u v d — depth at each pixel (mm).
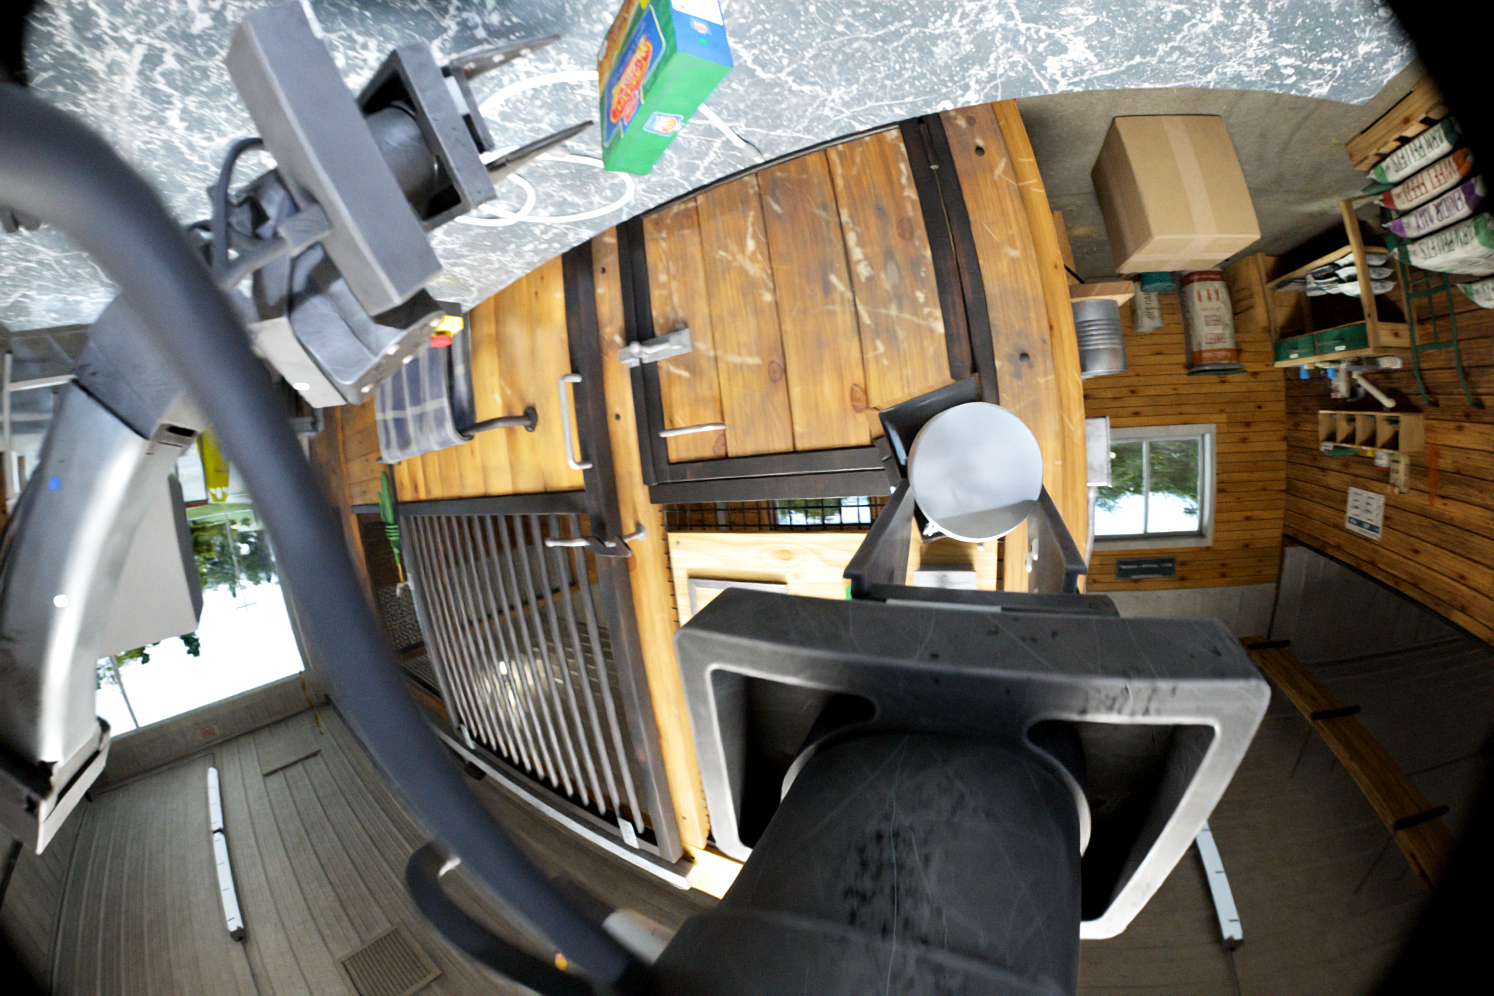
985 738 55
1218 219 838
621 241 880
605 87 265
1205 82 181
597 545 915
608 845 1185
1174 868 1217
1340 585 1660
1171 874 1195
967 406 115
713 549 886
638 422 927
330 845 2120
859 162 611
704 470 861
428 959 1425
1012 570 596
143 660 20525
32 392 883
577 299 876
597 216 573
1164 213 960
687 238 803
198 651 26266
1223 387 2313
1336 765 936
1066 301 549
